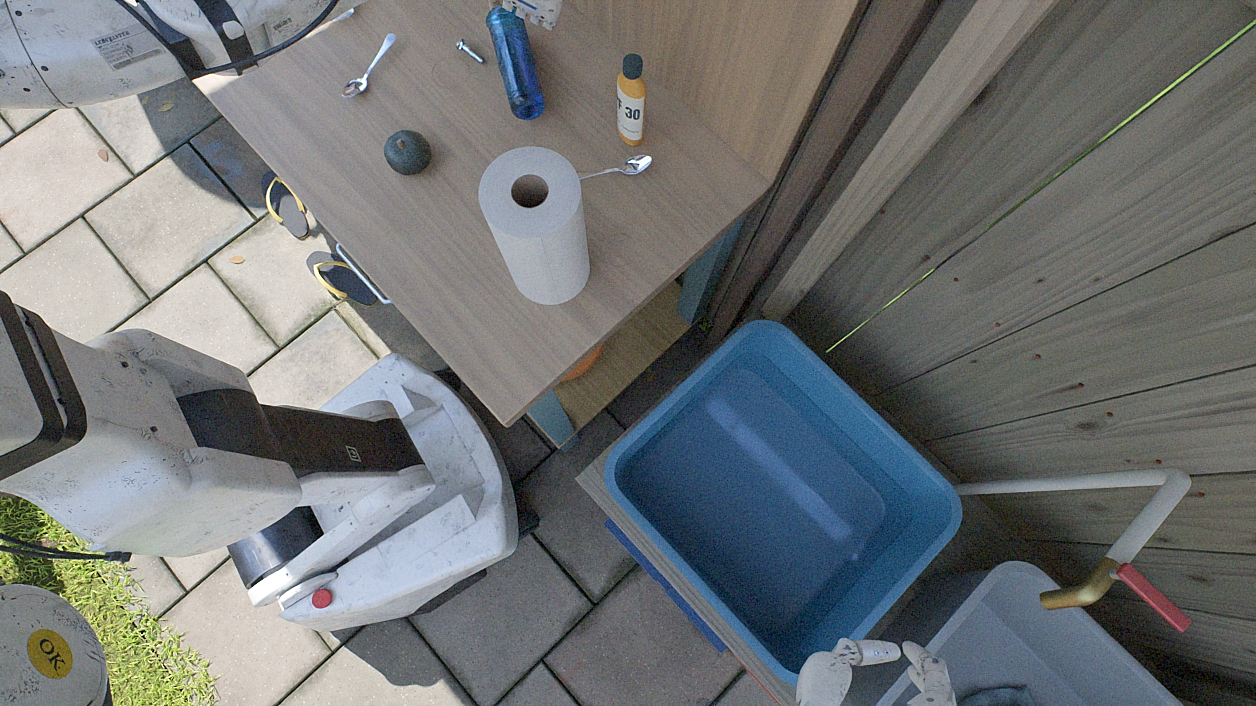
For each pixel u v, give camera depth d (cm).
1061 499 103.4
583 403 157.4
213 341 178.8
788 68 76.3
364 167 97.2
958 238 79.5
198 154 194.9
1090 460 90.4
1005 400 95.9
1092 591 67.0
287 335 179.5
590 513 168.3
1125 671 92.5
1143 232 60.1
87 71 44.9
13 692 29.4
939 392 109.0
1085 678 103.3
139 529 57.6
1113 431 82.5
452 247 94.0
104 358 54.2
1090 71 53.6
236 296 184.1
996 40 50.8
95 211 188.3
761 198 98.9
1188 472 77.5
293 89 100.4
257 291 182.7
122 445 51.9
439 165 97.4
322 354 178.3
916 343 103.6
